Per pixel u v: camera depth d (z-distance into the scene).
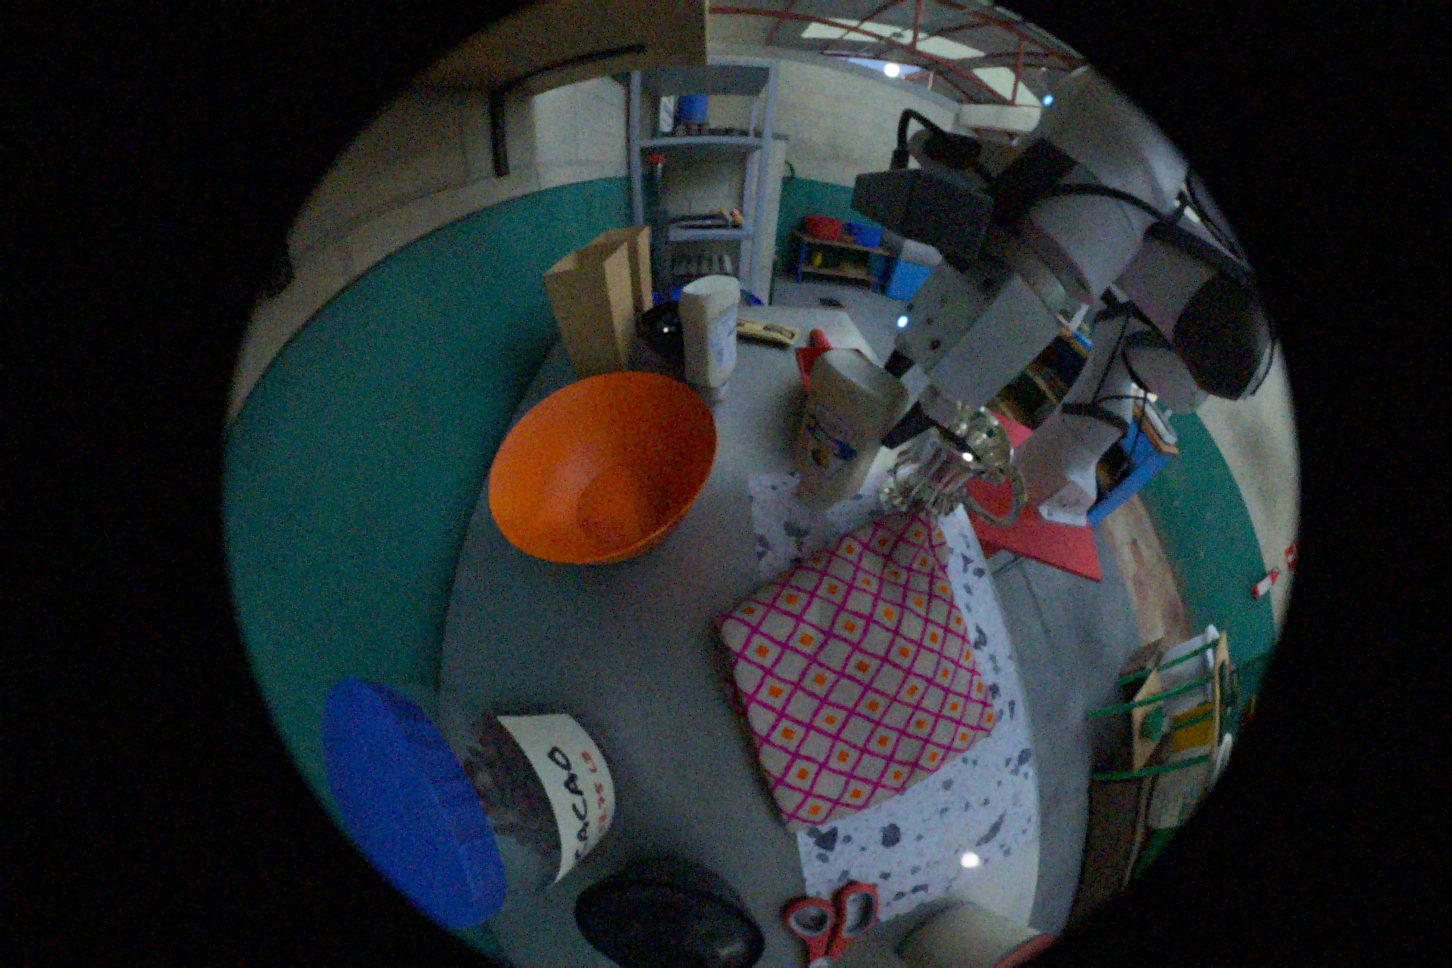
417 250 0.119
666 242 0.657
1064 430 0.331
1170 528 1.318
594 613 0.228
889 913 0.083
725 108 1.535
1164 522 1.401
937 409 0.152
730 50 0.919
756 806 0.156
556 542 0.227
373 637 0.103
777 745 0.169
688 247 1.366
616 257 0.282
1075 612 1.101
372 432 0.124
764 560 0.269
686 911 0.060
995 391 0.141
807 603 0.217
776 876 0.118
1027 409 1.859
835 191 2.395
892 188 0.075
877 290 3.164
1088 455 0.309
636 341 0.428
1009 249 0.090
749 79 0.484
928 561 0.252
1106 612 1.087
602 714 0.184
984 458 0.234
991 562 1.259
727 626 0.201
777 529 0.287
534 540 0.200
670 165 0.966
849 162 2.090
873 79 1.165
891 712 0.182
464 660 0.180
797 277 2.908
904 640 0.199
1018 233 0.081
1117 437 0.266
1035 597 1.156
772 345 0.471
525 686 0.183
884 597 0.223
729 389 0.397
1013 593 1.169
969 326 0.117
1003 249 0.092
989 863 0.097
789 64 1.095
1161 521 1.441
